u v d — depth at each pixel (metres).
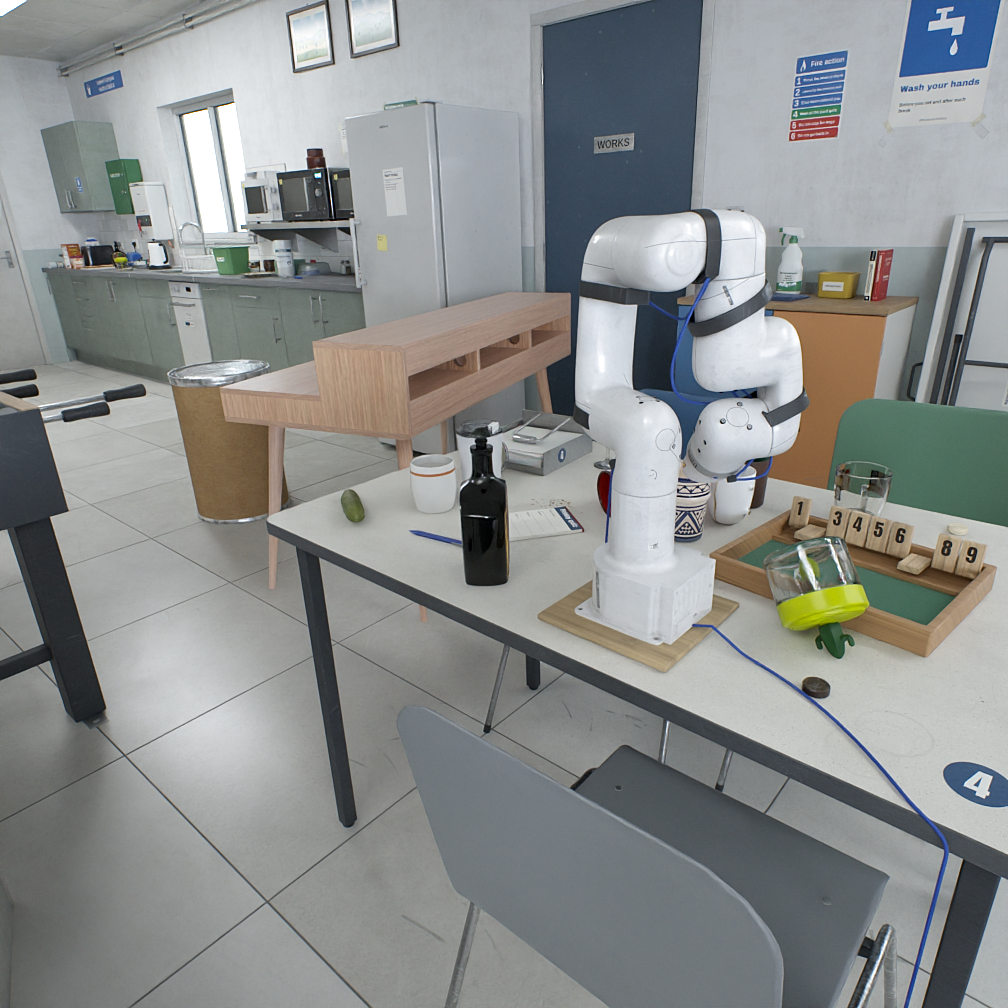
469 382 2.394
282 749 1.827
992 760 0.688
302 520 1.297
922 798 0.647
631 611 0.883
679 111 3.133
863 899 0.880
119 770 1.775
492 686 2.043
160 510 3.397
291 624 2.393
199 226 5.785
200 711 1.980
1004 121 2.432
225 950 1.325
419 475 1.274
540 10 3.413
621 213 3.461
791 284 2.914
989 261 2.543
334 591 2.598
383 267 3.708
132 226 6.770
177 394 3.046
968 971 0.686
